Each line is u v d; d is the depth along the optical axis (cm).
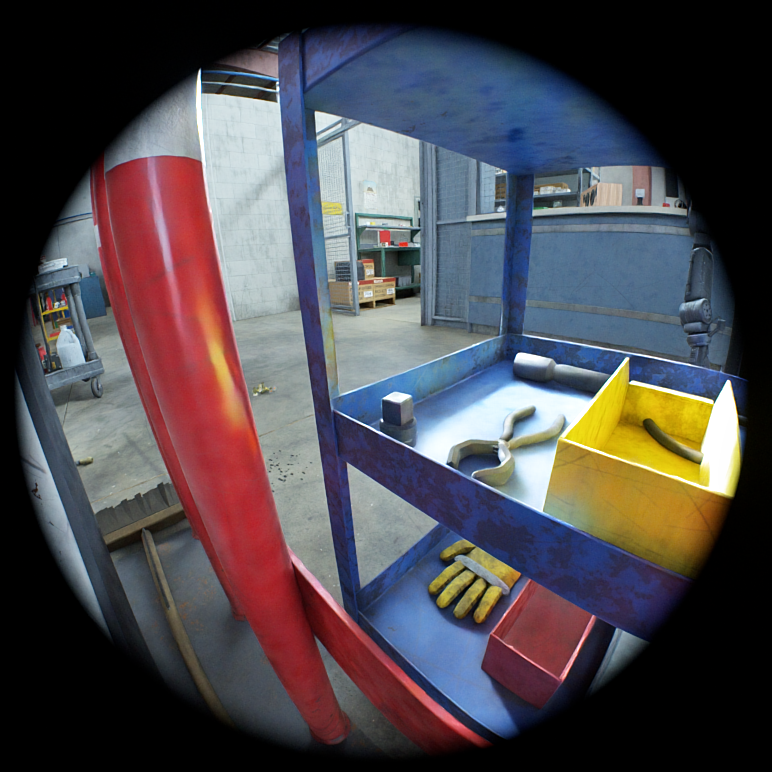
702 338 69.9
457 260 304.7
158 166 13.6
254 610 25.8
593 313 219.9
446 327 336.2
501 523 21.3
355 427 31.4
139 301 15.7
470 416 43.1
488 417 42.5
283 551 26.4
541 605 50.3
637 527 16.0
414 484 27.1
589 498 17.8
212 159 369.4
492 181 278.7
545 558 19.3
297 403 168.7
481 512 22.4
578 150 36.8
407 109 27.4
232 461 20.5
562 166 45.0
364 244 566.5
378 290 486.8
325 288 32.8
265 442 132.7
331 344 35.1
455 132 33.3
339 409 37.7
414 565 60.6
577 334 232.6
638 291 194.2
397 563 56.1
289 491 103.2
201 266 16.6
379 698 24.6
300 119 23.5
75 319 208.5
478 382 54.5
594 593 17.3
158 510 84.7
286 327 377.1
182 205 15.0
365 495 100.0
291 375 211.9
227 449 20.0
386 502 96.7
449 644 46.2
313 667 32.5
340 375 207.5
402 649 46.0
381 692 23.5
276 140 416.0
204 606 65.1
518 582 55.4
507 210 53.4
